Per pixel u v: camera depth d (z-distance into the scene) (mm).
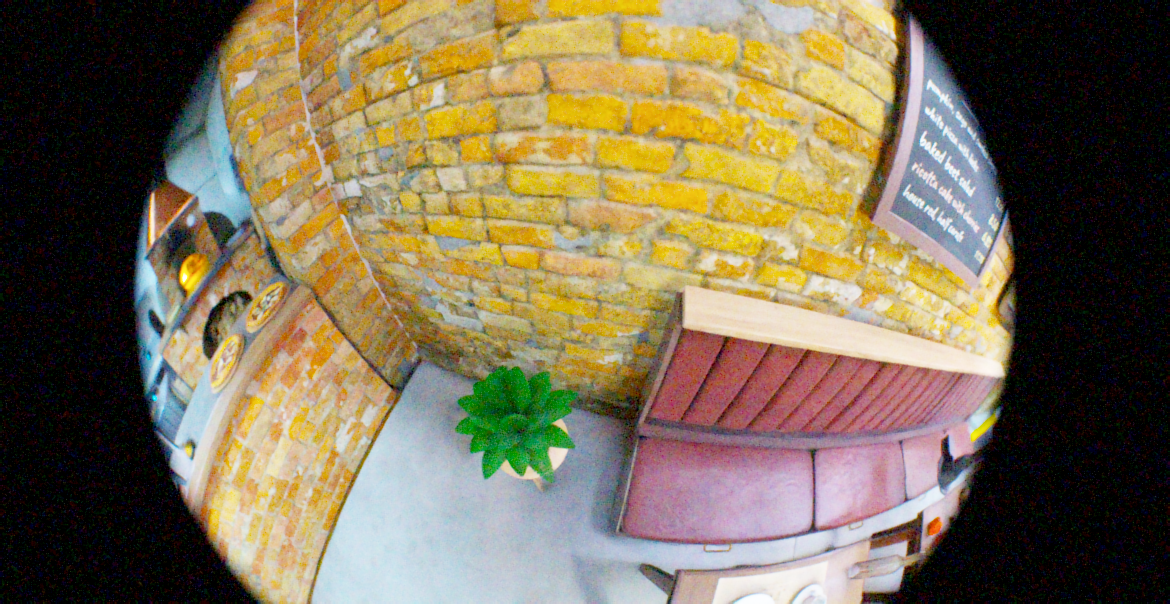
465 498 1073
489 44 407
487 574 789
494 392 780
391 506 970
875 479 520
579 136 531
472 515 1011
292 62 362
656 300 791
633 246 685
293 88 441
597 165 571
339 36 349
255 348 563
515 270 878
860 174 346
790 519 568
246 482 353
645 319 855
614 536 950
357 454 1100
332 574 525
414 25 371
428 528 924
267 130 421
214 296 967
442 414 1409
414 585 664
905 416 540
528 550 901
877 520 539
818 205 442
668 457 838
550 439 716
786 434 831
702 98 399
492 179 653
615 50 383
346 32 345
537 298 931
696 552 836
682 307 646
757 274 634
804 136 369
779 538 531
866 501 470
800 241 527
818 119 324
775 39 258
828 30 181
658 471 805
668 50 351
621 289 800
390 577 659
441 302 1127
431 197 744
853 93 240
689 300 625
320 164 731
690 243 649
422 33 391
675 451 852
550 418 749
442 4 329
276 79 340
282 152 532
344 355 1060
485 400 795
